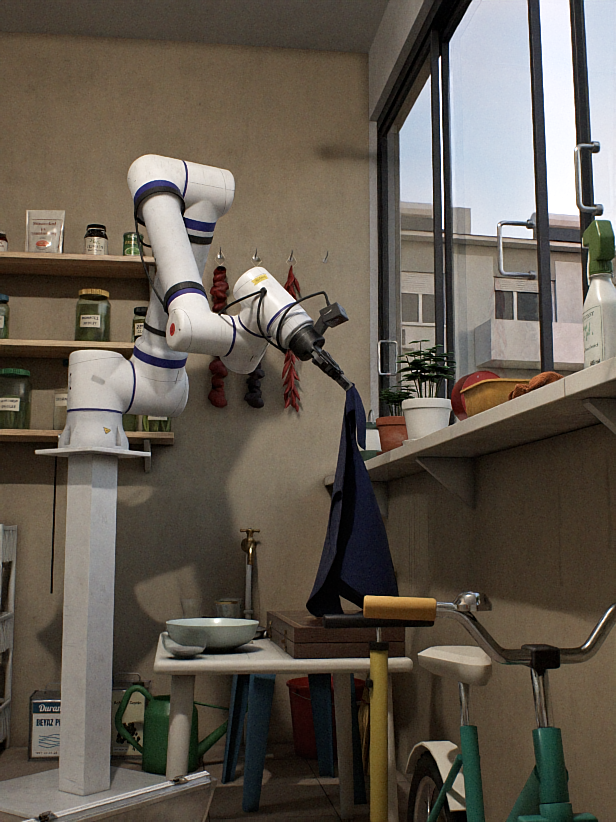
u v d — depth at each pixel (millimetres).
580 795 1632
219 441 3502
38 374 3451
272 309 2251
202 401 3513
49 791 2653
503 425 1648
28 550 3366
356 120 3734
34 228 3403
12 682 3300
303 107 3714
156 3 3421
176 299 2320
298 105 3712
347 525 2157
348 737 2469
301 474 3523
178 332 2252
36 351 3339
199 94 3668
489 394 1727
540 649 1160
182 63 3676
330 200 3677
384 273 3623
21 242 3507
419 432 2339
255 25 3573
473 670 1408
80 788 2617
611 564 1545
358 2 3412
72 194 3554
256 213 3633
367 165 3715
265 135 3679
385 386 3566
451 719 2423
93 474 2732
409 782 2839
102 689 2697
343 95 3741
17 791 2645
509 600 2022
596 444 1614
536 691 1167
